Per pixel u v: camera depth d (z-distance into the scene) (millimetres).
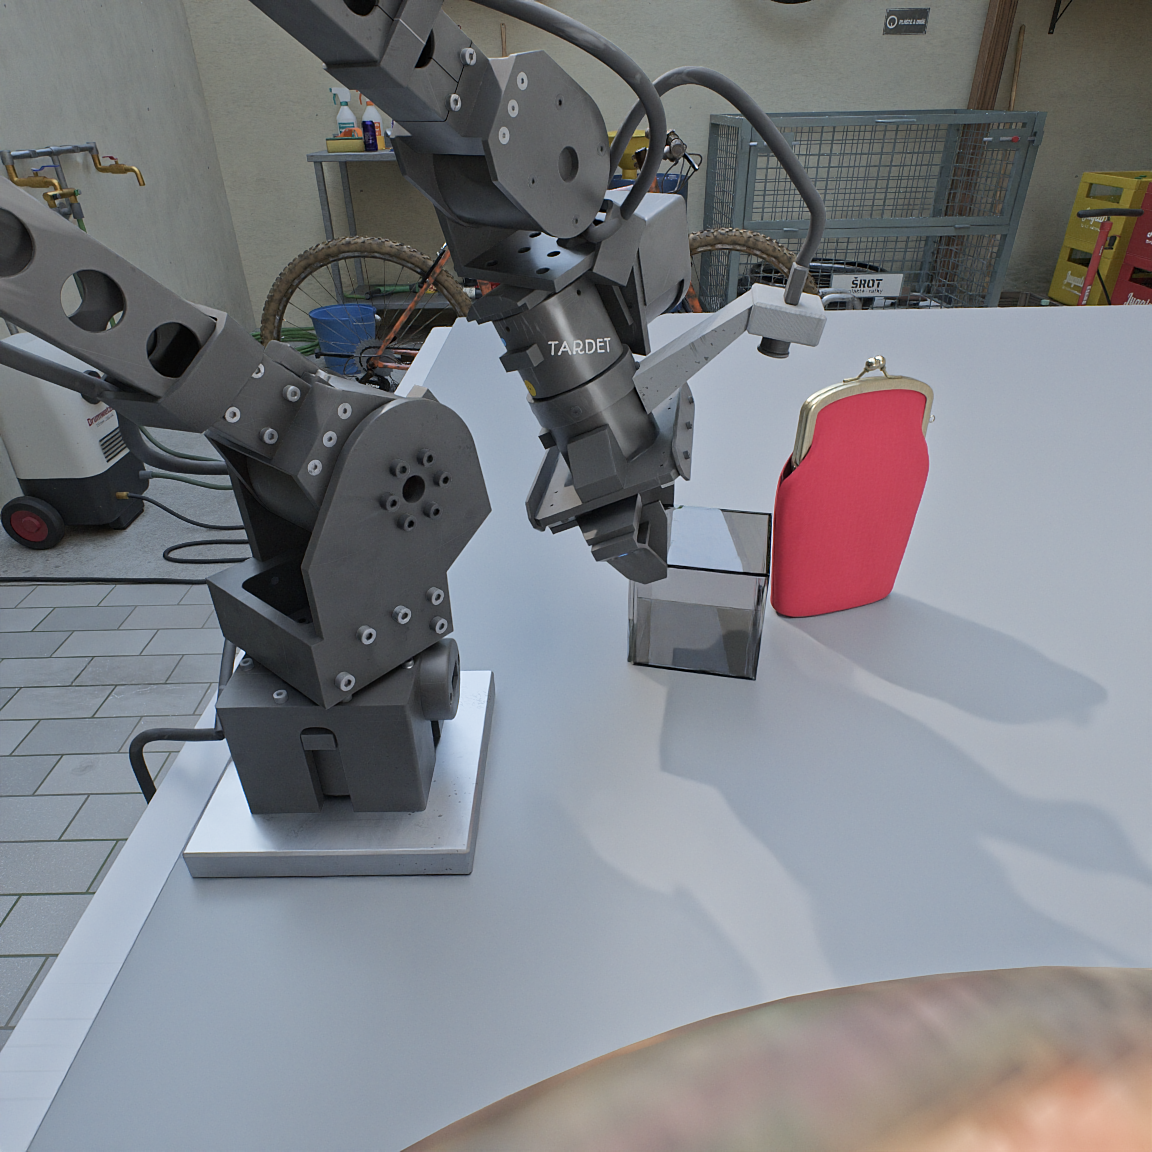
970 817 383
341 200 3951
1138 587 555
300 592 378
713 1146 73
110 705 1608
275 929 337
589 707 456
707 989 312
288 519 345
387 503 310
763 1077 78
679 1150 73
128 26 3076
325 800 376
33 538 2150
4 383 1979
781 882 353
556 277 363
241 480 342
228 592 344
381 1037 298
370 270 4127
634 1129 74
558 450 491
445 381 987
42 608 1924
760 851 368
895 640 507
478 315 398
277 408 290
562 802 395
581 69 3669
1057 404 877
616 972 318
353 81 296
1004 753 419
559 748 428
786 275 2350
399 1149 266
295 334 4004
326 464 293
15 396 1993
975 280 4183
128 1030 302
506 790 403
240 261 4083
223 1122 274
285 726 341
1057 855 363
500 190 340
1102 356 1029
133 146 3095
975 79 3652
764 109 3761
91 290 258
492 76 310
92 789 1412
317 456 289
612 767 415
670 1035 84
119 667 1717
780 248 2303
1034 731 433
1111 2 3555
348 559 309
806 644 505
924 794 396
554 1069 287
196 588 1991
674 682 474
